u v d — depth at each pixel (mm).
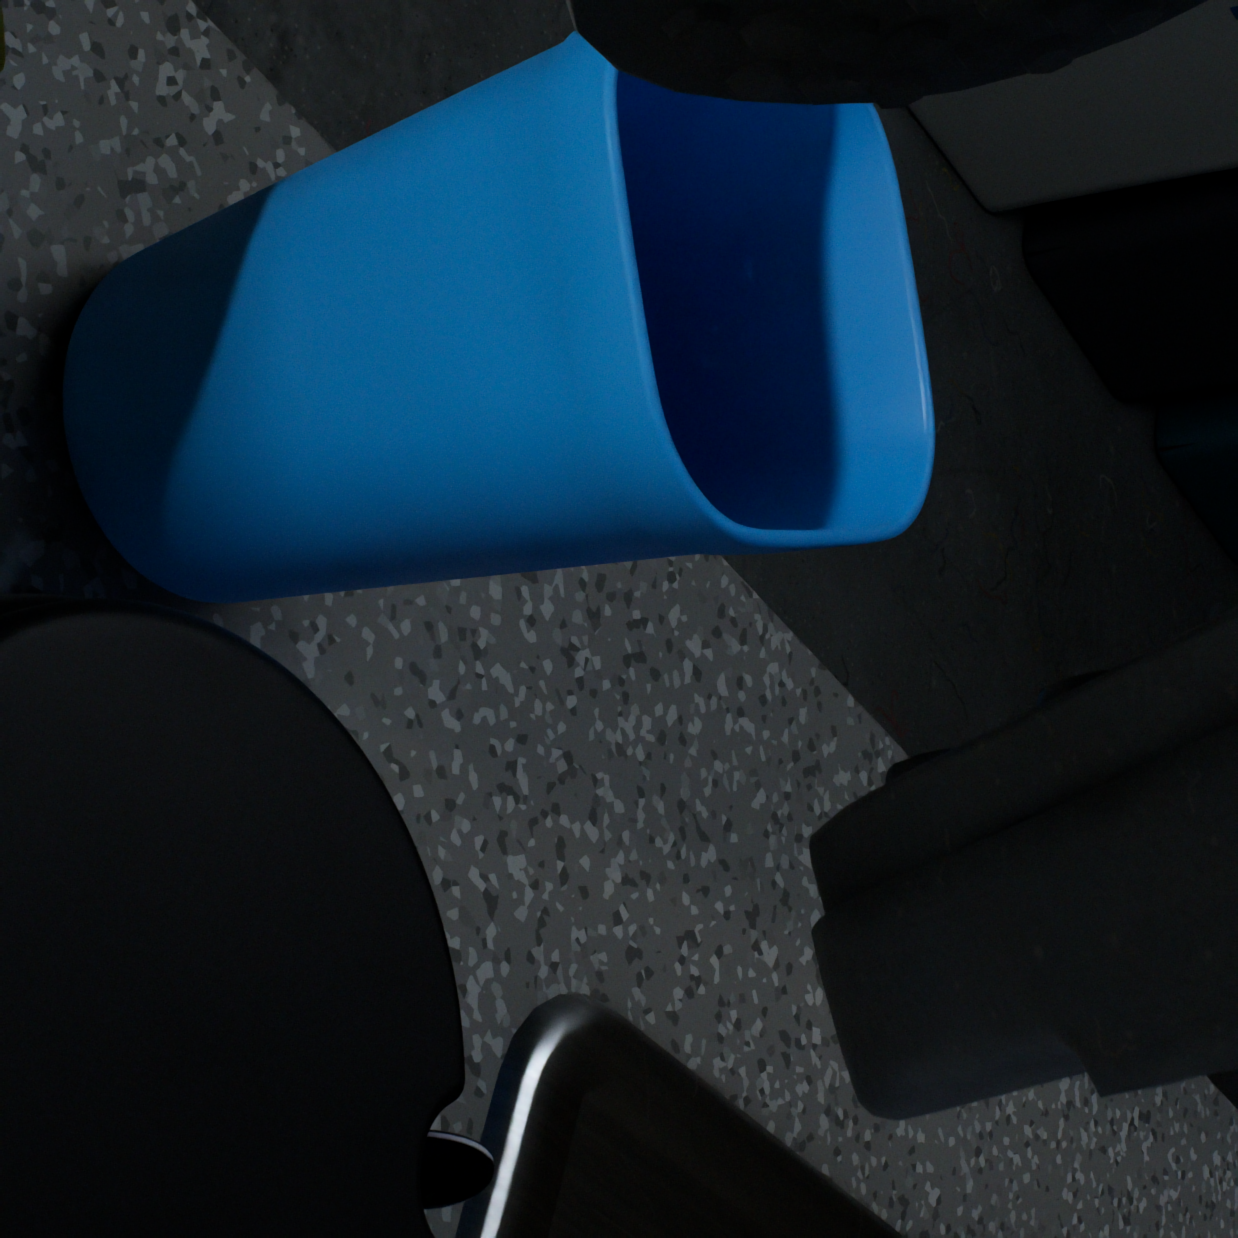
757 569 2192
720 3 108
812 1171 453
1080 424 2767
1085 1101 551
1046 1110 535
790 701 475
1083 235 2664
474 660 402
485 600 406
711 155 330
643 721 436
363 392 297
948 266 2566
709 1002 440
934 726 2404
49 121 343
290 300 304
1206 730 75
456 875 391
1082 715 80
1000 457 2597
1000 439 2603
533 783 409
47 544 333
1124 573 2805
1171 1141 584
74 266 343
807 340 329
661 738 440
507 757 405
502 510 292
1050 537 2665
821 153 325
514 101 284
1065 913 80
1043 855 80
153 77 360
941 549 2465
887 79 120
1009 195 2616
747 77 115
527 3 2036
